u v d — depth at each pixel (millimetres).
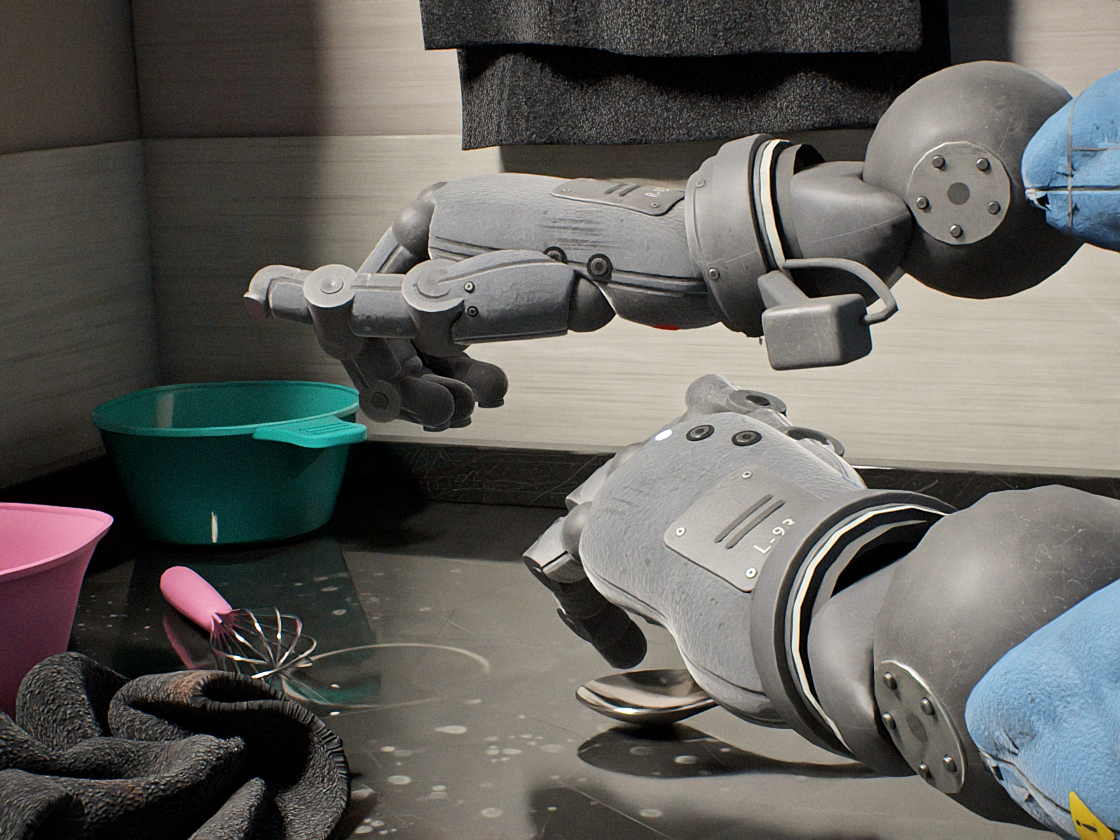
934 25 931
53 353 1075
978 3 961
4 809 575
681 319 676
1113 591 397
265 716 657
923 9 932
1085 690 393
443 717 745
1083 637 396
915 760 448
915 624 434
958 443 991
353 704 763
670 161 1022
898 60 944
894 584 451
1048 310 964
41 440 1069
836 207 637
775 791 663
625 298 672
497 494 1068
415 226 688
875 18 916
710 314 677
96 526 793
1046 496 442
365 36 1086
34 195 1056
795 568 502
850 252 639
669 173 1023
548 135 1010
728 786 669
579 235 673
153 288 1153
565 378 1065
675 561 557
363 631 855
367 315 681
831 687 468
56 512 812
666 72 987
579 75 1005
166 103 1140
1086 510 437
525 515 1045
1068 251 640
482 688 776
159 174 1138
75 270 1089
